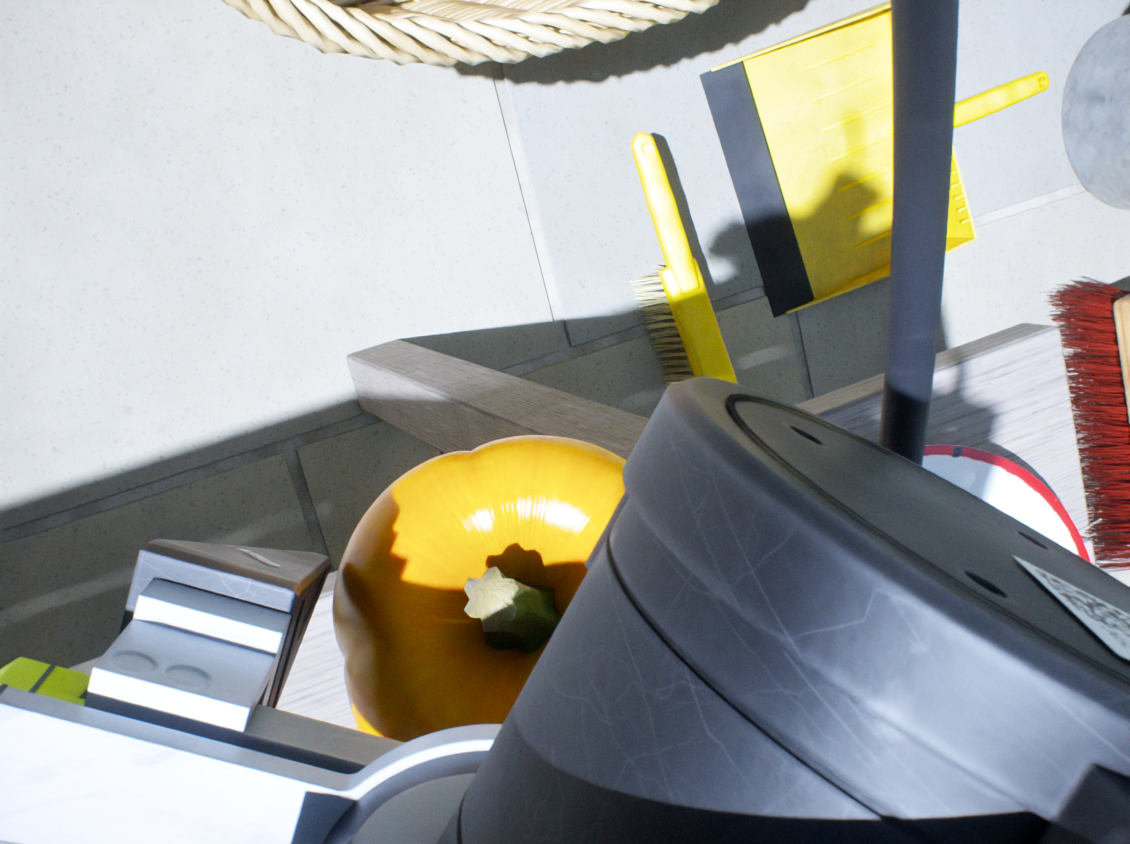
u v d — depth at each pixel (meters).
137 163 1.071
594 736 0.090
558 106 1.205
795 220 1.314
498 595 0.254
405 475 0.281
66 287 1.063
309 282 1.139
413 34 0.869
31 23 1.027
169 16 1.065
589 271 1.239
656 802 0.085
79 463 1.085
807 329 1.343
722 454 0.086
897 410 0.140
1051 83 1.420
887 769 0.078
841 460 0.104
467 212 1.185
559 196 1.217
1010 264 1.433
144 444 1.103
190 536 1.129
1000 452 0.517
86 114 1.051
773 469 0.084
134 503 1.107
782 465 0.087
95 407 1.084
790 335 1.336
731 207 1.289
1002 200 1.416
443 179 1.172
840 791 0.079
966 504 0.118
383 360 1.086
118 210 1.070
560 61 1.200
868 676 0.077
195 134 1.085
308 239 1.133
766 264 1.311
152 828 0.190
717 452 0.087
